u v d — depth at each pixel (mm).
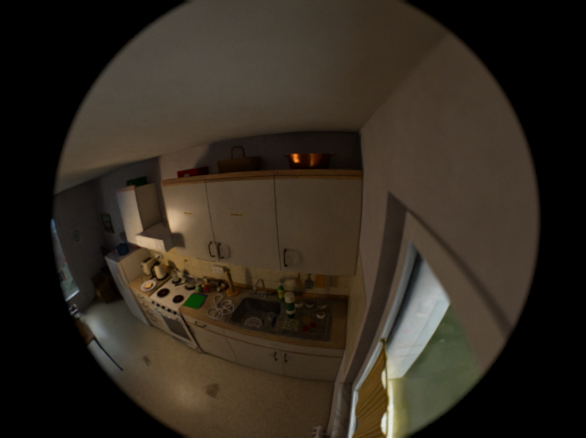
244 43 178
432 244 315
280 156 1491
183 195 1423
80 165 589
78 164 539
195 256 1611
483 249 117
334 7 106
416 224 408
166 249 1535
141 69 154
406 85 275
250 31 150
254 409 1263
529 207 57
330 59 241
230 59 219
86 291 2053
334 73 302
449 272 238
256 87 372
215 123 731
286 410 1274
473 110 110
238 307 1739
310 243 1311
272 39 177
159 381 1309
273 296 1888
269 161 1522
